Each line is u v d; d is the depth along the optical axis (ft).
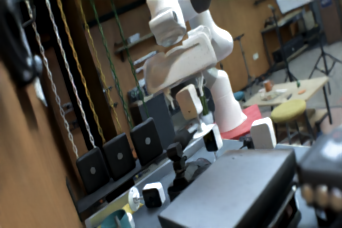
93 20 14.671
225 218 1.153
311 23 21.557
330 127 8.560
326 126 8.771
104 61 15.113
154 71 2.250
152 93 2.244
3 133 0.788
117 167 3.460
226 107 4.305
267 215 1.197
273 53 20.209
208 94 15.883
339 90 10.817
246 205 1.158
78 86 6.882
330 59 15.507
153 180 3.098
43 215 0.977
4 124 0.845
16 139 0.975
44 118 3.256
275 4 21.480
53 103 13.821
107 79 15.173
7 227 0.521
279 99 9.014
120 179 3.449
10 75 0.672
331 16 18.127
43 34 13.628
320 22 22.656
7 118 0.930
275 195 1.243
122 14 15.634
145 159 3.452
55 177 2.018
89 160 3.467
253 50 20.156
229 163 1.618
